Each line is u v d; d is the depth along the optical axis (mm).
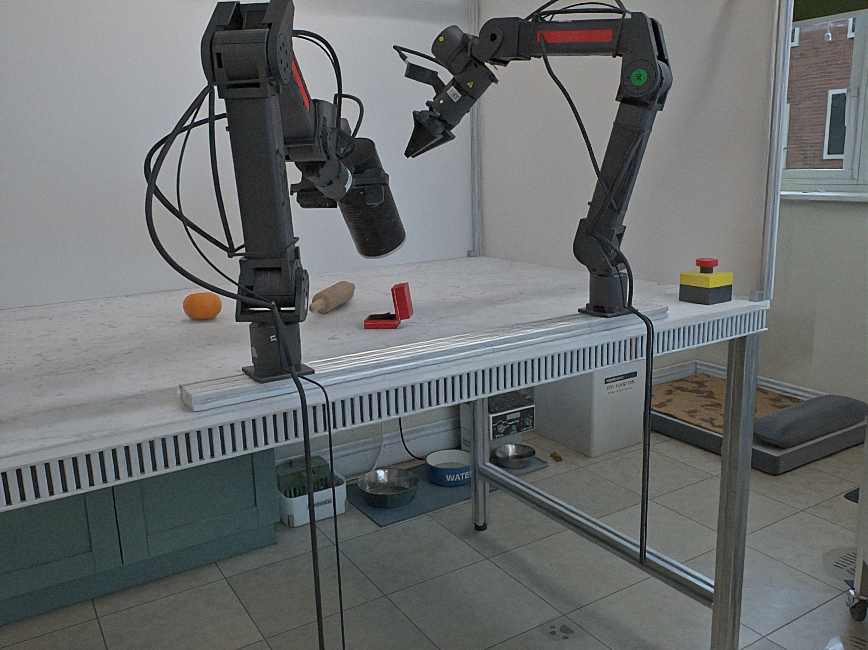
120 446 778
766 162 1353
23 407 897
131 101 1610
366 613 1904
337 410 911
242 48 806
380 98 1925
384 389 941
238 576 2094
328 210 1900
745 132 1401
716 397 3214
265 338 897
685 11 1473
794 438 2638
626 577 2030
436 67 1997
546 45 1170
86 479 766
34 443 777
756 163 1392
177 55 1644
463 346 1051
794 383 3252
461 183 2104
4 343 1237
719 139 1450
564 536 2259
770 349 3328
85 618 1919
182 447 815
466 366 1027
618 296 1202
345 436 2726
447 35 1252
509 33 1192
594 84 1702
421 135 1307
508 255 2059
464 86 1252
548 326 1149
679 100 1515
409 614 1894
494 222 2091
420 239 2063
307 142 1039
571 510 1951
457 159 2083
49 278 1583
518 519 2374
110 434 801
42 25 1498
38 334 1298
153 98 1632
